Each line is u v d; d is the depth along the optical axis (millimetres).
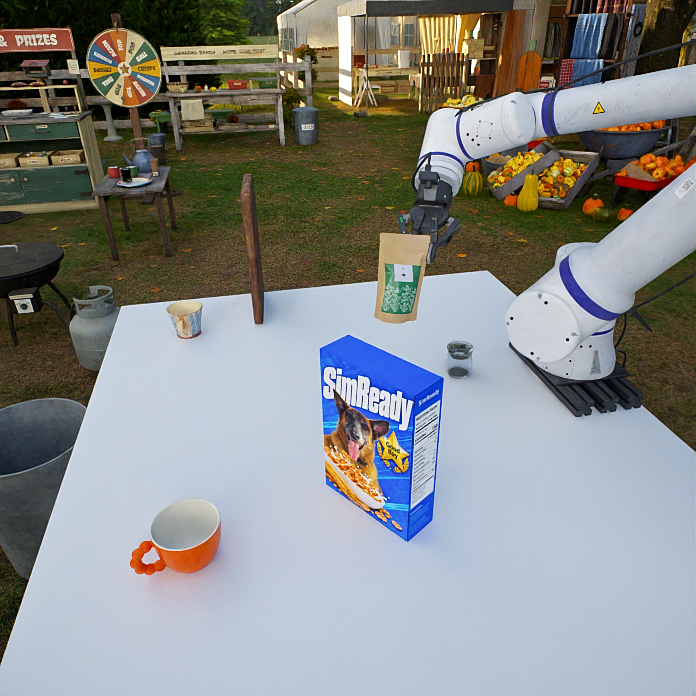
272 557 967
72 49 5690
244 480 1134
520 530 1009
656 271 1011
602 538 989
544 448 1202
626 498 1071
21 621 871
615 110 1069
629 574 924
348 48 12805
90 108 11316
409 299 1141
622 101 1055
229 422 1304
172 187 6329
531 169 5749
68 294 3994
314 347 1604
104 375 1494
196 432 1274
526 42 12355
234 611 879
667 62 9032
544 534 1000
